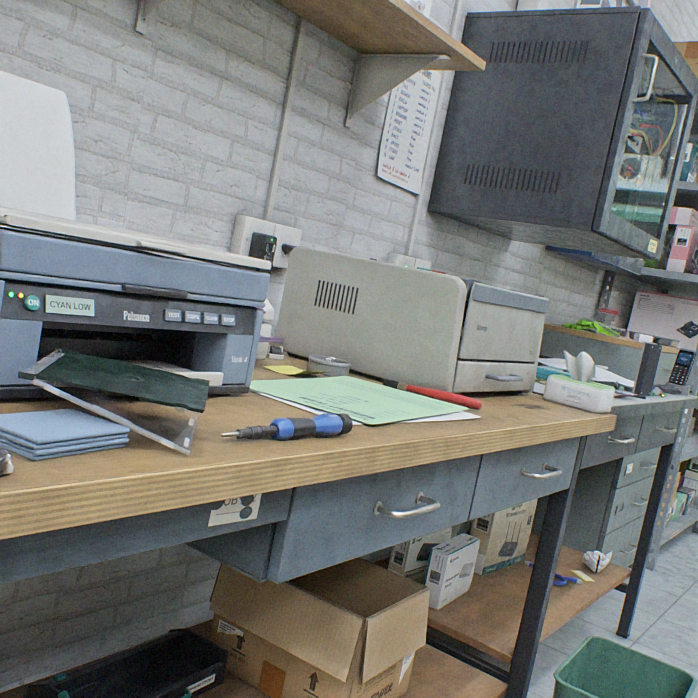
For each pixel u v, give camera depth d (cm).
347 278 132.9
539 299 142.9
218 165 143.5
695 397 229.5
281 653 132.1
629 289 359.5
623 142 178.3
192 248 80.5
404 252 200.2
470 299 122.2
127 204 129.4
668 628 254.1
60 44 114.1
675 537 370.3
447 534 202.9
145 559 150.4
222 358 87.8
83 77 118.2
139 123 127.9
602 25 178.6
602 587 220.3
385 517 91.6
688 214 313.6
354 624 123.7
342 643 124.3
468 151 197.3
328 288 135.2
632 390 199.1
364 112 174.6
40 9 110.6
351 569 150.2
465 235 224.0
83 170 121.6
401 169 190.0
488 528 210.1
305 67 156.3
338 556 85.1
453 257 221.2
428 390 120.6
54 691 113.4
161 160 133.0
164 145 132.8
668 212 219.4
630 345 253.9
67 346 82.2
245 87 144.7
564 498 145.7
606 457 178.6
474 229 227.6
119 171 126.8
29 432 54.4
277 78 150.7
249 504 71.2
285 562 77.4
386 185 187.4
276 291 163.9
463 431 97.4
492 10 209.1
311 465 71.1
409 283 125.9
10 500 46.9
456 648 175.2
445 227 214.0
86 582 139.9
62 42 114.3
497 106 193.0
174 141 134.3
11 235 64.4
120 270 73.8
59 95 102.4
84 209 123.2
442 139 201.9
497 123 192.9
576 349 264.1
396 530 94.4
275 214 158.6
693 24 350.3
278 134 154.0
